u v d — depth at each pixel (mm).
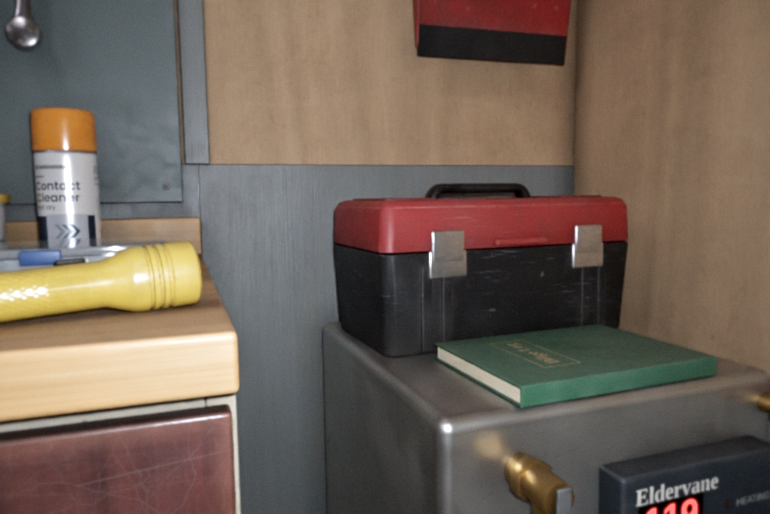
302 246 842
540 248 686
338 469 771
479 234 653
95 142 675
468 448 465
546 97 954
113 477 322
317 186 842
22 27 655
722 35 709
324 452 881
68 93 715
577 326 723
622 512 486
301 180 833
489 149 928
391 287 620
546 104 956
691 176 761
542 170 964
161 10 741
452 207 640
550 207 689
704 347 754
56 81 710
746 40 679
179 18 758
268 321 835
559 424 492
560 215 694
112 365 307
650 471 496
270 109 810
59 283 355
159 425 328
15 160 703
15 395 294
